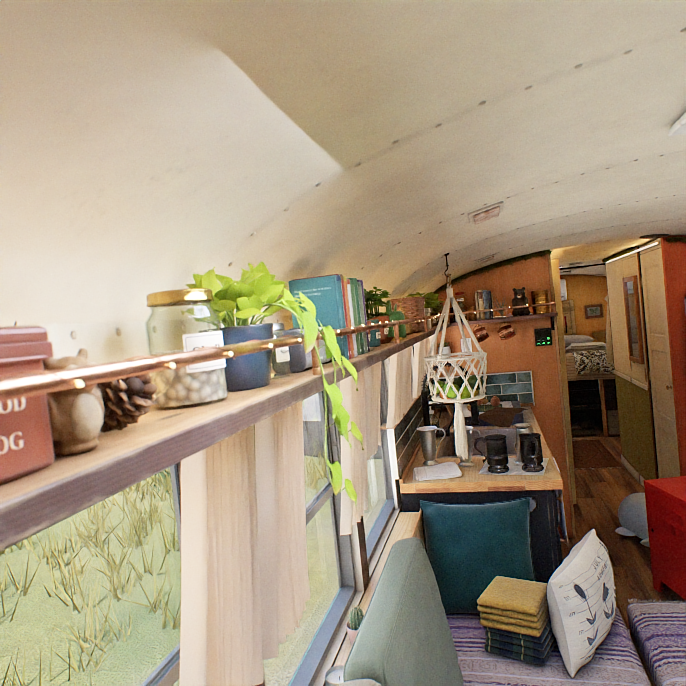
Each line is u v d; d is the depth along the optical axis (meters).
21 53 0.353
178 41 0.412
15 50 0.349
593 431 6.383
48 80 0.385
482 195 1.393
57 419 0.394
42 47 0.357
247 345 0.608
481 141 0.943
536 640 1.728
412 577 1.447
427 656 1.325
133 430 0.494
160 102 0.469
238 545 0.791
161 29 0.393
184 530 0.702
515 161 1.151
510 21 0.568
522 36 0.609
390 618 1.238
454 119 0.794
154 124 0.492
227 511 0.769
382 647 1.133
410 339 1.803
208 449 0.723
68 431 0.398
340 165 0.801
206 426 0.496
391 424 2.165
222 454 0.764
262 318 0.766
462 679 1.642
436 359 2.231
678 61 0.807
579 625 1.685
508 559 2.043
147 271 0.702
